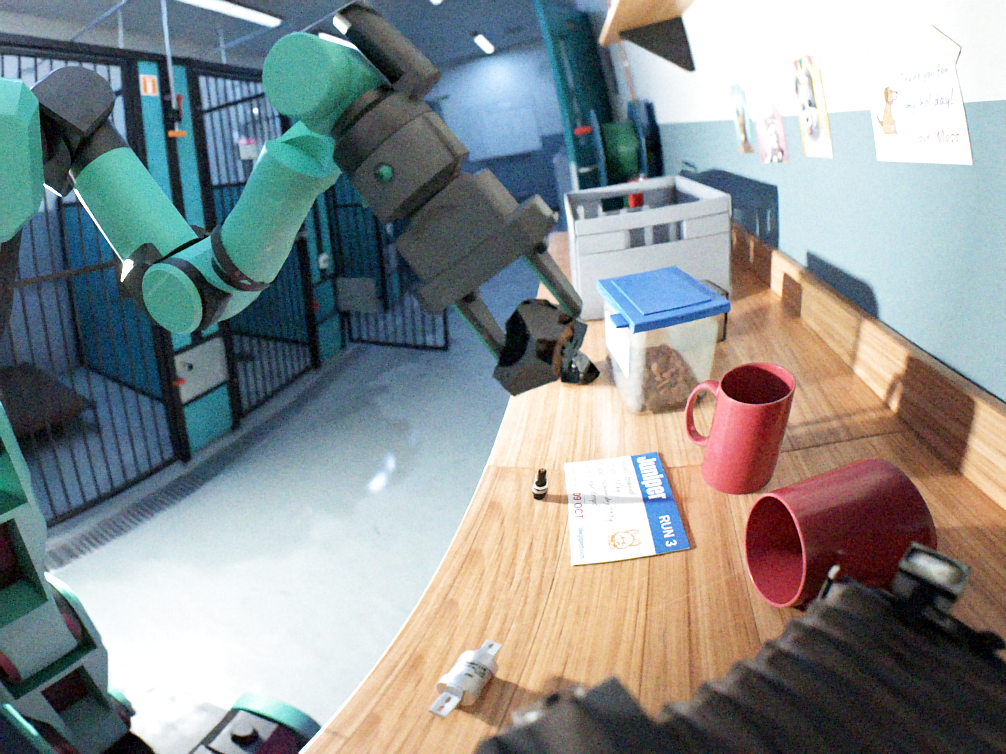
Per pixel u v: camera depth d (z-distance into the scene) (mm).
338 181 3930
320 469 1459
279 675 541
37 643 293
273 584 885
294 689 489
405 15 4294
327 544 1028
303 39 318
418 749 70
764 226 425
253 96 3209
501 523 254
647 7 689
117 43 3722
